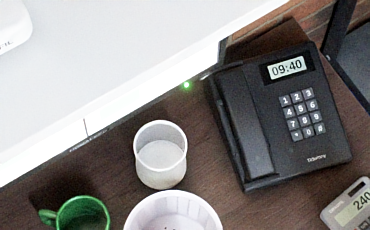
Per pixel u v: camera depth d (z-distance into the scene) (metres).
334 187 1.554
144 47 0.822
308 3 1.680
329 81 1.626
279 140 1.545
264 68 1.556
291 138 1.547
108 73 0.812
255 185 1.521
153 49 0.821
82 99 0.803
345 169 1.566
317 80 1.563
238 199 1.543
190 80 1.411
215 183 1.553
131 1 0.839
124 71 0.813
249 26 1.611
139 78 0.816
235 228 1.525
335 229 1.509
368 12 1.912
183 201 1.479
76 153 1.569
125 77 0.811
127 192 1.545
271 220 1.531
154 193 1.545
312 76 1.563
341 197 1.527
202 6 0.838
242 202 1.542
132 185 1.550
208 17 0.834
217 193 1.547
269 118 1.547
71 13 0.833
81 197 1.442
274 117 1.548
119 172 1.558
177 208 1.509
